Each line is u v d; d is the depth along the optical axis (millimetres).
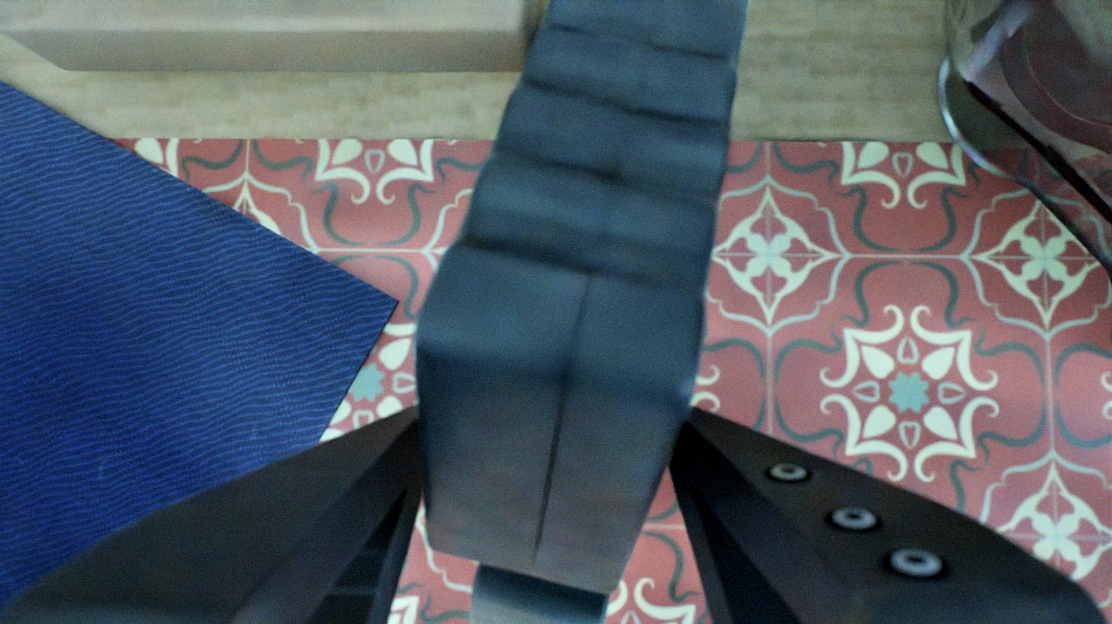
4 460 215
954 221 212
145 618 69
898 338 209
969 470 205
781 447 113
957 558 78
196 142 223
